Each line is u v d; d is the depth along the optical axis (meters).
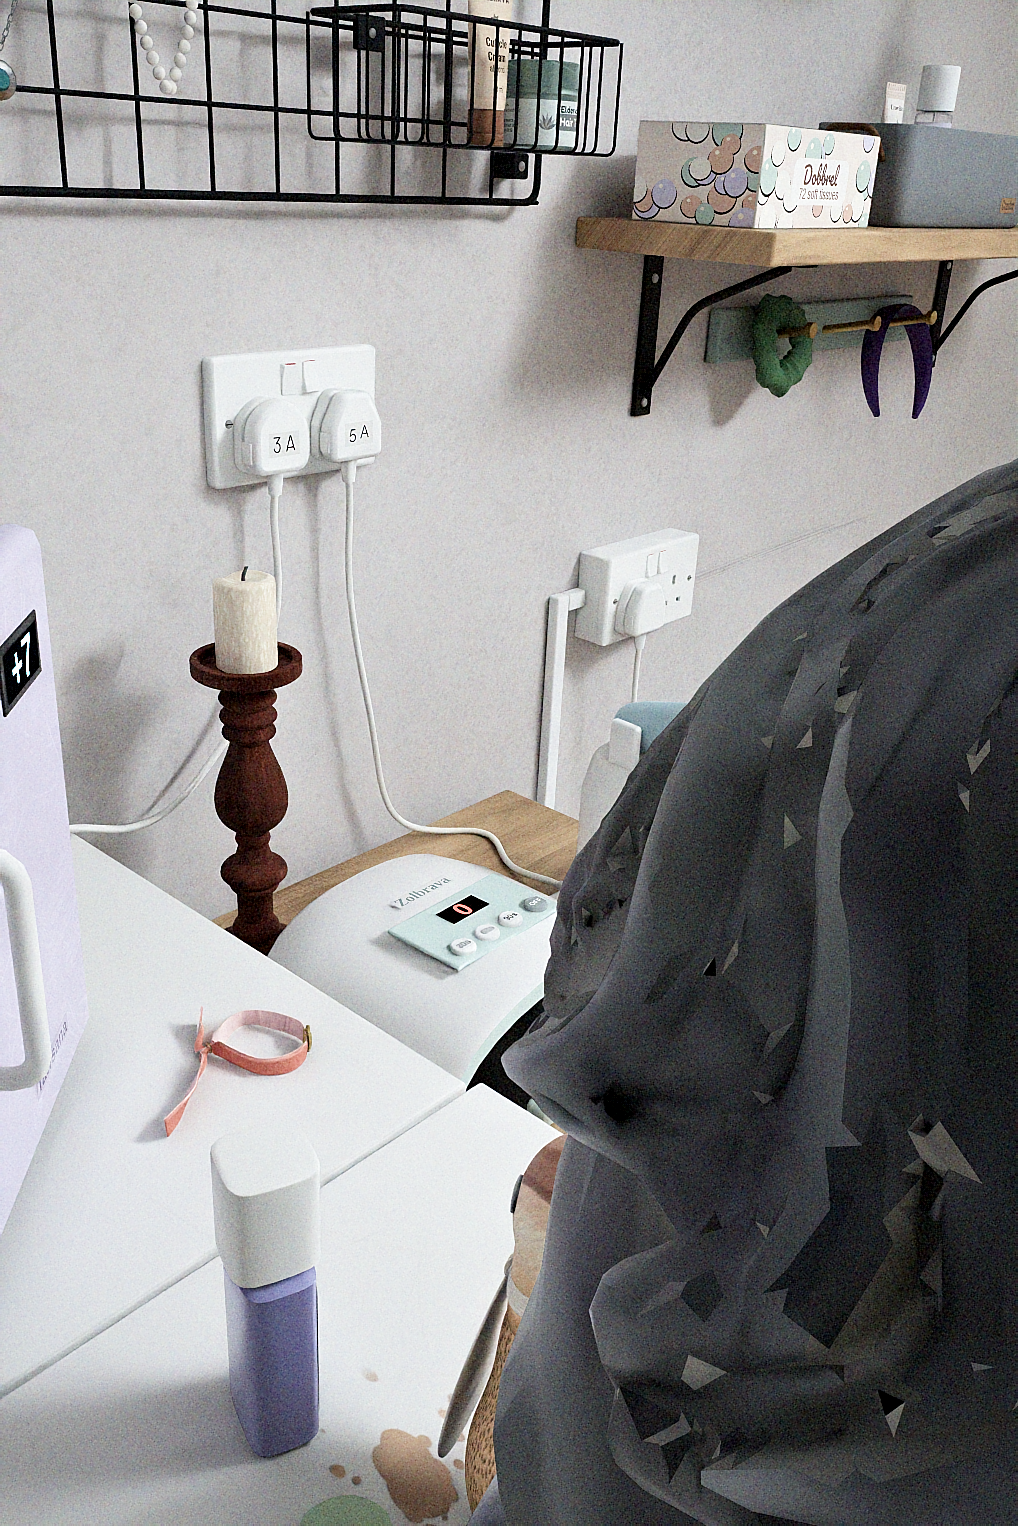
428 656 1.097
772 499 1.442
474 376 1.034
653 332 1.179
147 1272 0.514
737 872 0.072
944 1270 0.054
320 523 0.962
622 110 1.066
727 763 0.078
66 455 0.793
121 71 0.744
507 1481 0.098
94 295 0.774
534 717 1.237
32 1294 0.502
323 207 0.877
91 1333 0.490
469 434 1.050
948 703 0.067
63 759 0.859
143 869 0.939
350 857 1.103
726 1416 0.061
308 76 0.808
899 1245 0.055
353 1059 0.642
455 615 1.106
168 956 0.716
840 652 0.080
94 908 0.757
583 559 1.208
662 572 1.247
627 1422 0.066
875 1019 0.058
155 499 0.850
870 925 0.060
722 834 0.074
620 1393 0.067
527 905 0.825
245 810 0.856
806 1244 0.057
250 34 0.797
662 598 1.225
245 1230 0.402
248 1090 0.617
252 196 0.810
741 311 1.255
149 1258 0.521
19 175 0.720
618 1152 0.072
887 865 0.062
